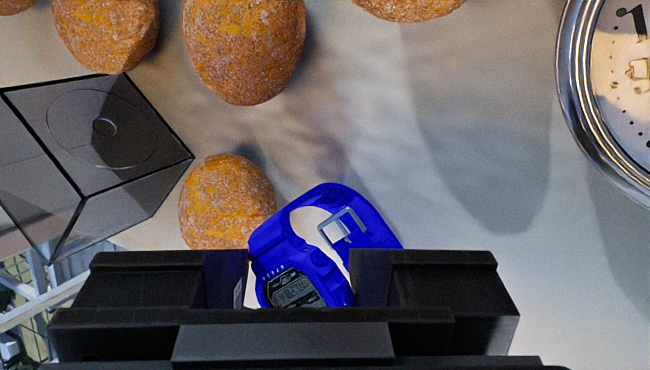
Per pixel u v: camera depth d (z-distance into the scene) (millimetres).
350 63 219
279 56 203
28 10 335
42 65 349
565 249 197
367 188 238
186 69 275
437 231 225
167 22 270
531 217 200
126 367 87
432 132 209
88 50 249
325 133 240
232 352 84
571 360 212
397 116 216
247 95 211
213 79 209
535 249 204
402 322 92
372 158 230
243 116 265
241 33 193
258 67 201
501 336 102
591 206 186
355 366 86
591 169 182
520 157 194
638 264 185
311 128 243
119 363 88
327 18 218
